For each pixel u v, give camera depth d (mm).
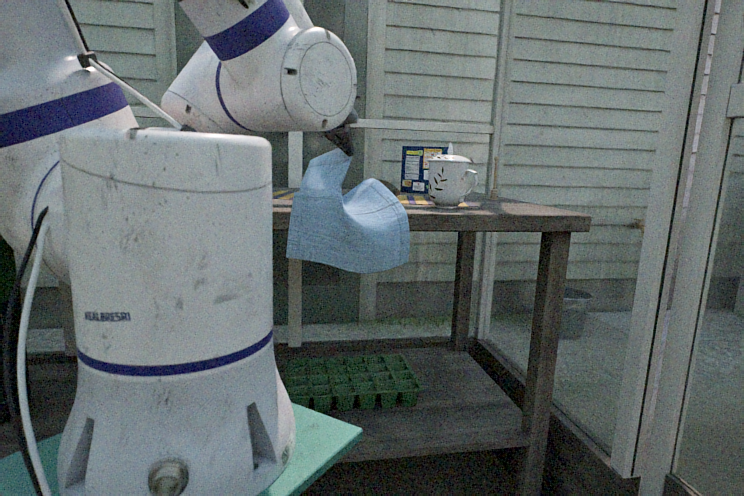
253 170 368
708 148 798
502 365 1439
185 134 327
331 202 838
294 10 610
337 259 851
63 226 362
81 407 372
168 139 321
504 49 1453
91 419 370
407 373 1257
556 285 996
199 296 349
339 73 492
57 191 386
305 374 1256
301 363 1305
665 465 891
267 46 459
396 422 1104
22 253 503
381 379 1245
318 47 467
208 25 443
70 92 431
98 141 318
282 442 416
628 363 924
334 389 1144
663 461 894
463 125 1484
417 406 1179
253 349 393
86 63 438
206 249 346
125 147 317
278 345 1519
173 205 329
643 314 885
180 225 334
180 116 571
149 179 322
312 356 1446
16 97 407
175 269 338
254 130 559
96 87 452
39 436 1002
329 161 890
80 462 373
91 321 349
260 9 443
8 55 411
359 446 1008
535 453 1071
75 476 372
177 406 356
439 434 1063
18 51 414
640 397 910
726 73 766
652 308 875
